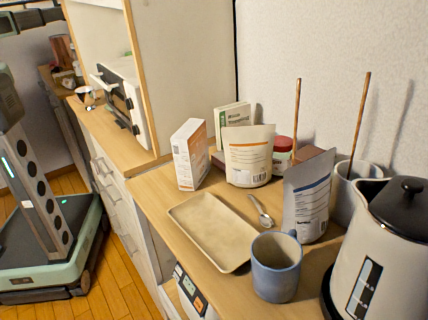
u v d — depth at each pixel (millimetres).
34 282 1415
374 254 366
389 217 345
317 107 735
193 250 610
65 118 1624
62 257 1396
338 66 647
